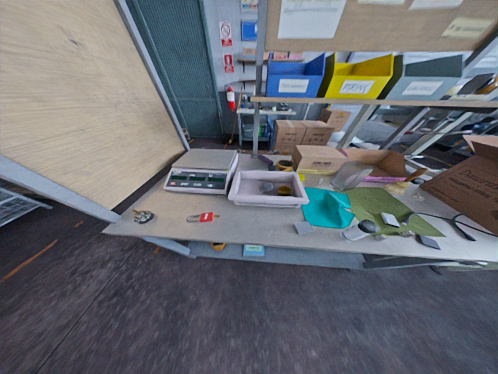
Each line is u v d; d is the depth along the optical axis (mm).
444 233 393
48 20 264
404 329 684
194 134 3239
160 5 1712
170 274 868
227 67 2230
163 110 593
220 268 902
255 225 405
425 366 592
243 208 462
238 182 534
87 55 326
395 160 640
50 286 806
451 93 439
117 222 406
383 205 485
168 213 438
